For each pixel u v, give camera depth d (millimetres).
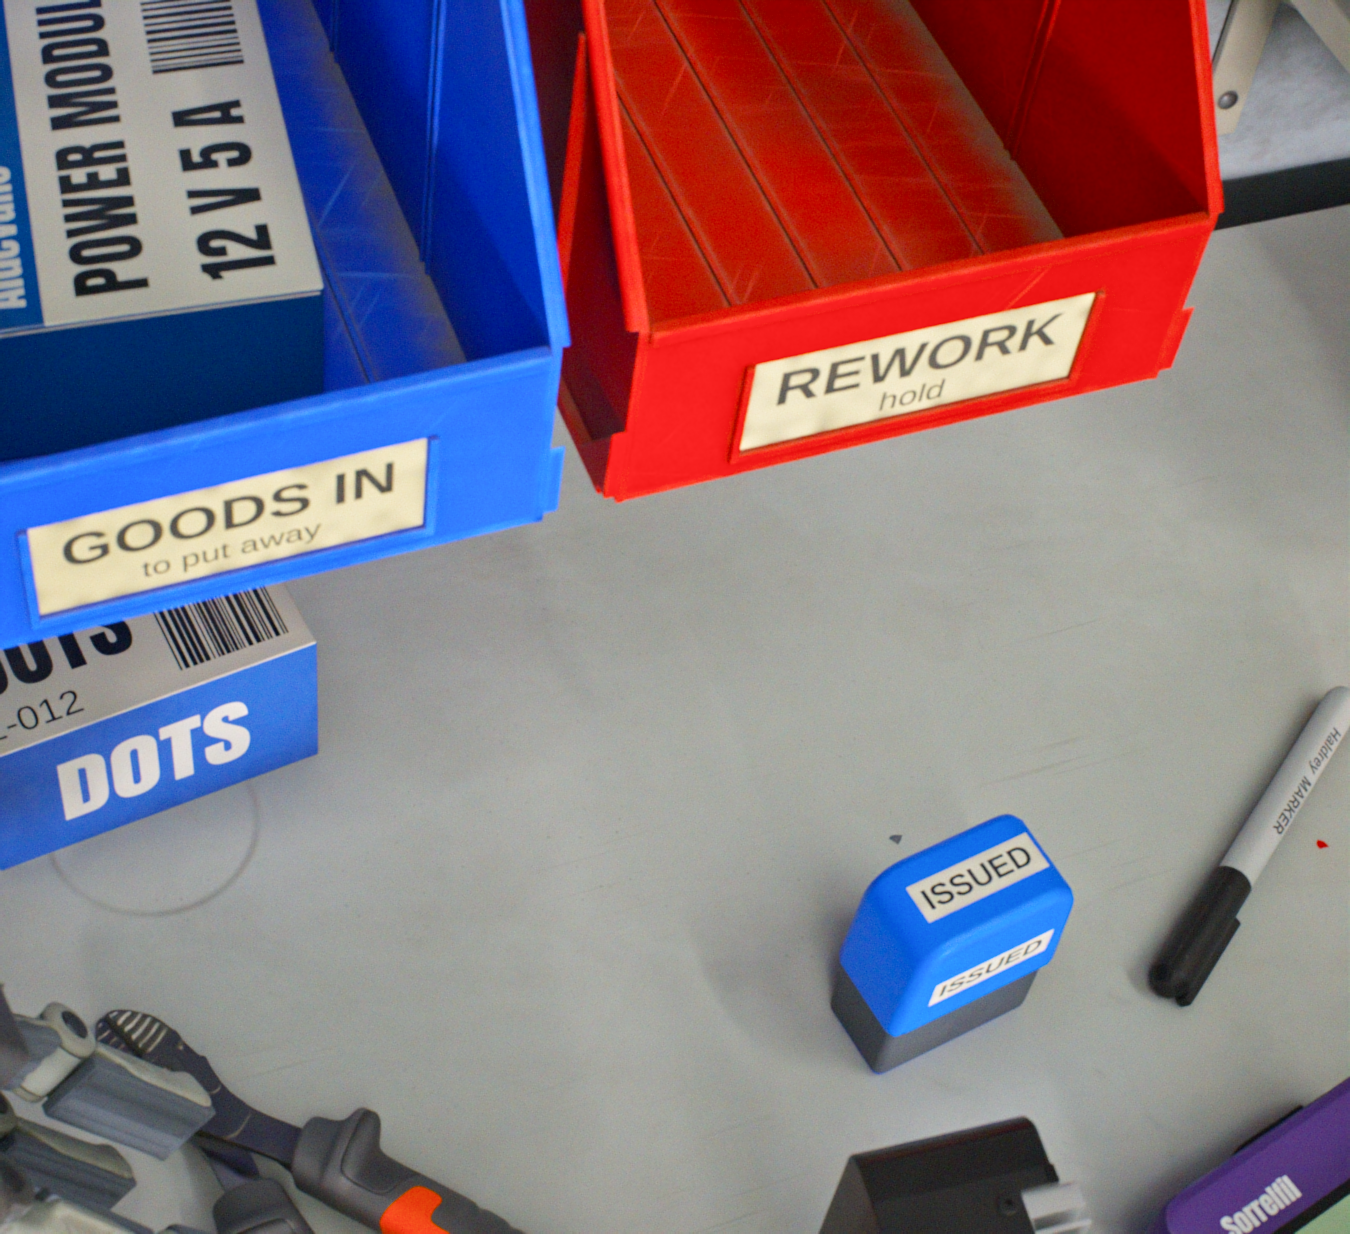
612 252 521
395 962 717
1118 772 789
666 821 758
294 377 549
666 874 746
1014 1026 728
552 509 553
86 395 534
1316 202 1020
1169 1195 698
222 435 488
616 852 749
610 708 781
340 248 596
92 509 492
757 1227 679
